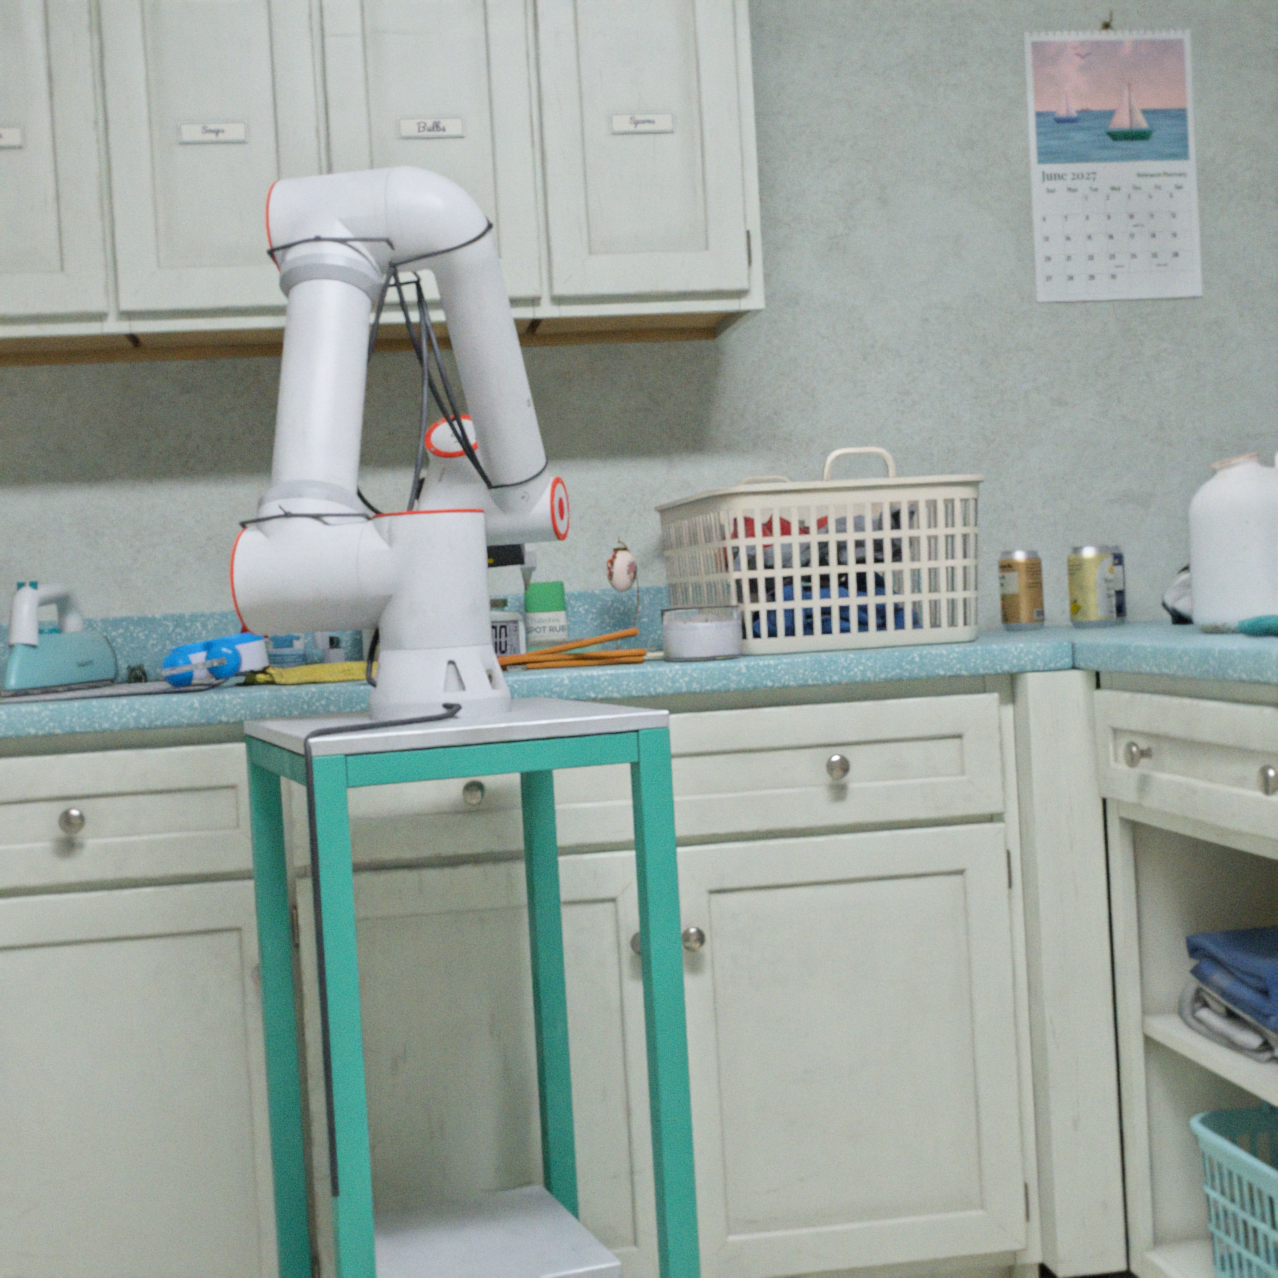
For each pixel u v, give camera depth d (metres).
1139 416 3.039
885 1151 2.367
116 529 2.818
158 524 2.827
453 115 2.562
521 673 2.298
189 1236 2.249
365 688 2.247
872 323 2.975
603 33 2.589
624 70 2.594
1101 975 2.365
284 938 2.094
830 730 2.347
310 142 2.534
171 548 2.830
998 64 2.998
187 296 2.515
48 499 2.804
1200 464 3.055
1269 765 1.834
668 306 2.626
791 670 2.319
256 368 2.843
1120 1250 2.374
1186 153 3.037
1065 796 2.355
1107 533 3.035
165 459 2.827
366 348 2.076
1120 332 3.033
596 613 2.888
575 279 2.587
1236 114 3.055
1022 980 2.408
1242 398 3.063
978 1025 2.380
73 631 2.598
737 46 2.634
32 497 2.801
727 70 2.612
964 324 2.996
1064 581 3.026
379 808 2.278
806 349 2.961
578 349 2.911
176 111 2.511
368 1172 1.720
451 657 1.906
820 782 2.354
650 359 2.927
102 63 2.499
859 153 2.968
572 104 2.583
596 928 2.313
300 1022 2.281
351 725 1.758
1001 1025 2.384
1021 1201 2.391
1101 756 2.314
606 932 2.318
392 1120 2.281
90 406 2.810
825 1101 2.356
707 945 2.330
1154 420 3.043
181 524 2.831
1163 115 3.031
